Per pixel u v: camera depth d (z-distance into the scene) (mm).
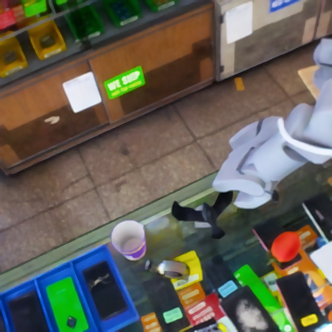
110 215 2129
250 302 893
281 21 2207
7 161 2202
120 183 2215
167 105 2439
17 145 2144
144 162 2262
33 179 2299
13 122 2012
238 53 2265
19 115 1995
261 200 736
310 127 546
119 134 2378
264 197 724
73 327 910
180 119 2376
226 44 2170
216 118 2348
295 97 2354
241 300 898
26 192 2263
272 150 645
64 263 973
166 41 2012
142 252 960
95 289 947
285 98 2359
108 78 2040
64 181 2267
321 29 2404
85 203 2182
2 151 2130
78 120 2199
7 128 2025
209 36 2107
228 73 2363
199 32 2057
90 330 912
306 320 859
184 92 2358
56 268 971
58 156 2356
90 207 2166
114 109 2230
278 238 911
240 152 774
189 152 2258
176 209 963
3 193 2279
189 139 2300
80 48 1783
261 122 852
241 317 880
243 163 761
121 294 934
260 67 2499
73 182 2256
